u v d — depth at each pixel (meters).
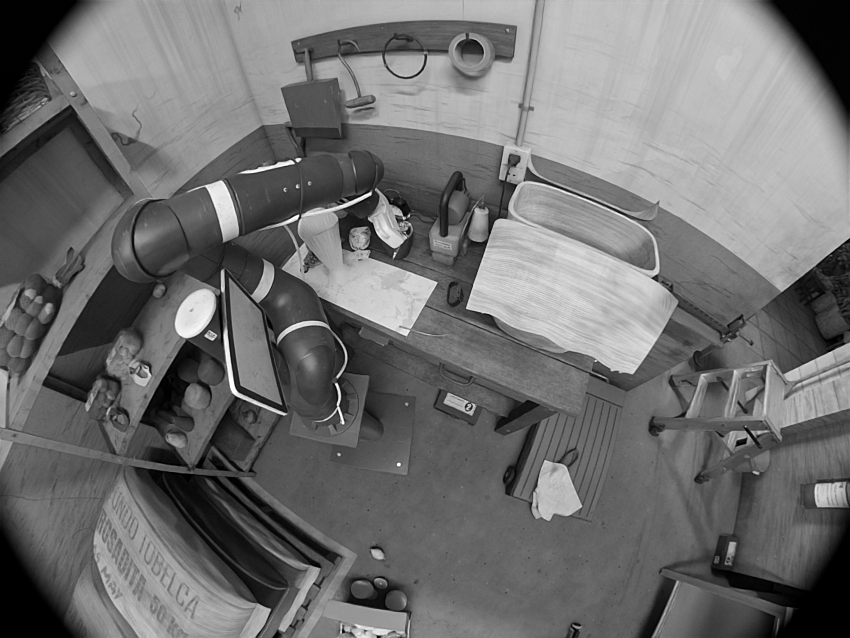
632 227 0.495
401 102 0.711
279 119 0.931
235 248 0.467
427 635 0.862
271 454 1.392
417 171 0.934
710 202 0.464
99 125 0.237
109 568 0.337
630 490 1.179
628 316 0.411
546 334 0.462
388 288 0.889
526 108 0.563
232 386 0.309
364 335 1.477
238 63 0.680
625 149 0.524
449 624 0.898
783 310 1.670
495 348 0.775
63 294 0.358
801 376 0.759
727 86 0.226
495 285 0.467
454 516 1.224
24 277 0.276
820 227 0.230
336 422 0.794
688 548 0.880
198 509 0.773
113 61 0.268
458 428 1.459
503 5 0.354
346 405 0.816
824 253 0.250
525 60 0.463
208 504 0.862
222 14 0.461
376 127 0.830
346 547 1.142
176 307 0.769
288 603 0.667
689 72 0.265
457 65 0.493
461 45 0.467
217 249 0.427
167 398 0.937
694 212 0.520
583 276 0.443
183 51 0.450
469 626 0.883
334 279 0.896
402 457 1.381
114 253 0.190
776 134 0.209
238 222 0.304
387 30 0.489
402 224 0.754
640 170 0.543
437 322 0.823
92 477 0.561
